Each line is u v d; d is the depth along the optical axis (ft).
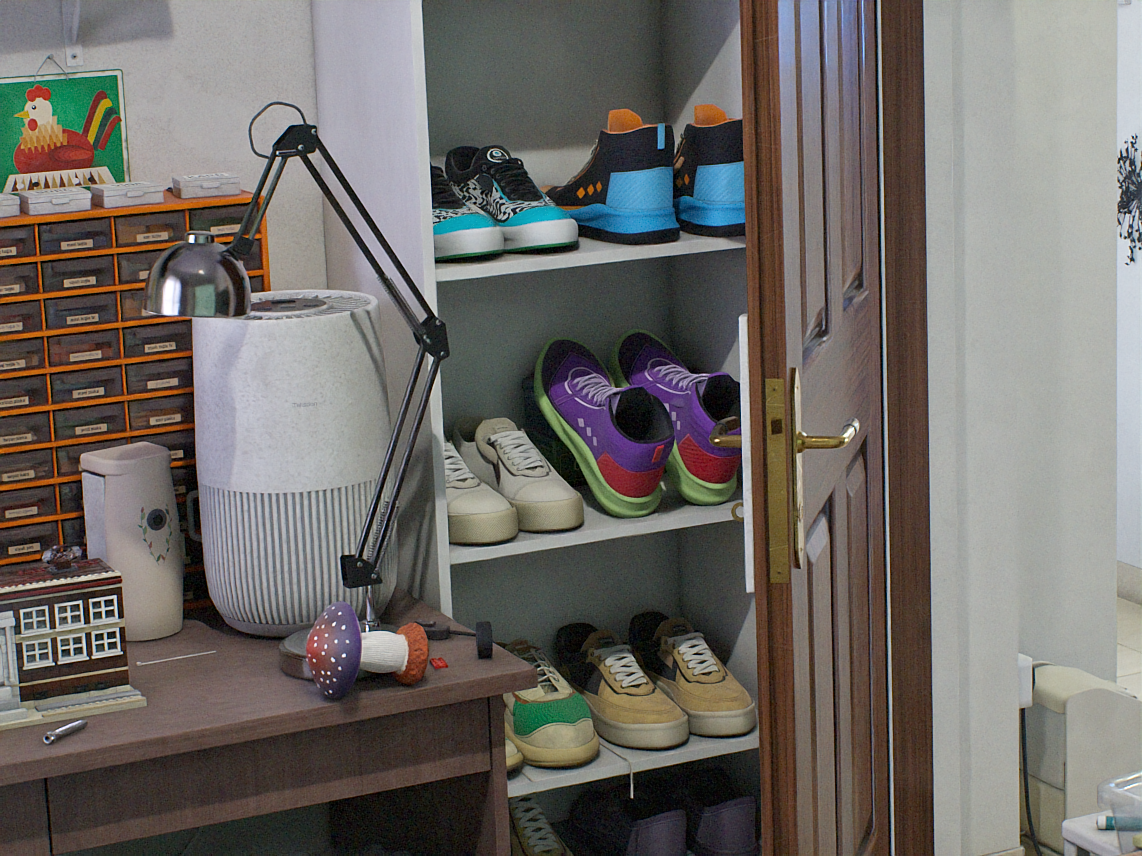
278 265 12.289
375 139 11.639
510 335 12.791
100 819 10.225
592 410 12.118
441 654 10.993
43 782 10.103
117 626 10.517
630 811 13.175
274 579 11.127
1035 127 14.971
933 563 13.748
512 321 12.783
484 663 10.850
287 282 12.322
